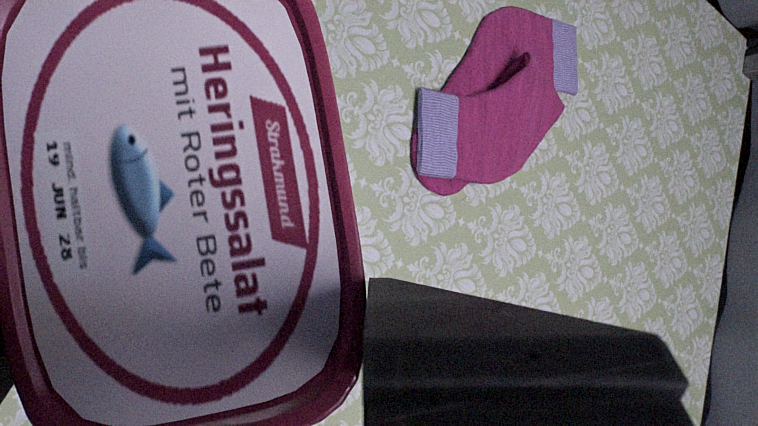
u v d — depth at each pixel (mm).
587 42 654
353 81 483
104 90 120
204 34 124
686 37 770
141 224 119
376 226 493
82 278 116
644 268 708
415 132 511
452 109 521
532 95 548
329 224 125
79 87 119
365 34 490
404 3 514
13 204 116
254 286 121
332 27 473
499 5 579
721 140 816
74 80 119
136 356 116
